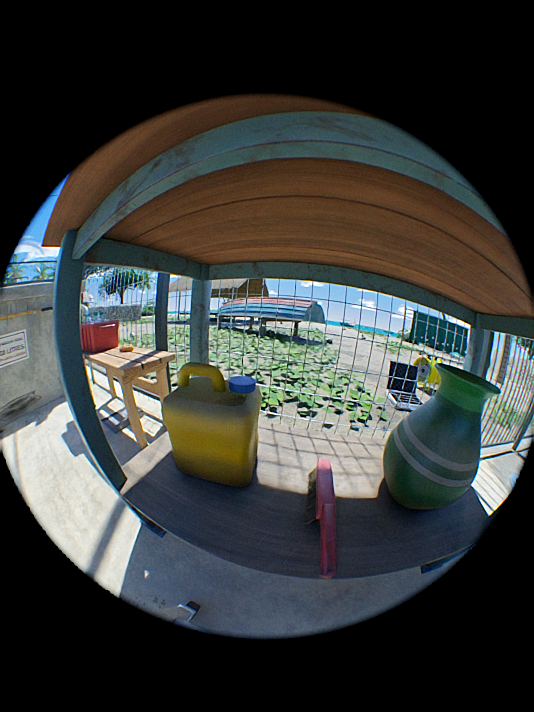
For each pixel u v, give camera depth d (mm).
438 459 166
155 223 175
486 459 359
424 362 1733
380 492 289
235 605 117
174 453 322
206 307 528
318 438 522
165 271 343
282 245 309
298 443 498
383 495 278
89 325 579
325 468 329
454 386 185
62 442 423
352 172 72
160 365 713
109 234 154
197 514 242
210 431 281
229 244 313
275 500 302
